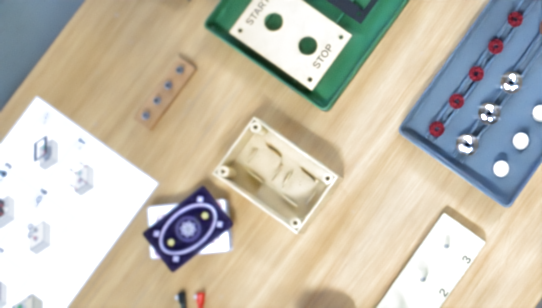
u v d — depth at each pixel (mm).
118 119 1212
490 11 1223
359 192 1205
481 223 1202
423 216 1203
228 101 1215
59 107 1213
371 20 1222
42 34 1343
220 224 1183
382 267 1197
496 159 1206
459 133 1209
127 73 1218
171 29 1223
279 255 1198
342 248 1199
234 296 1193
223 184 1205
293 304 1192
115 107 1214
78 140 1209
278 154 1204
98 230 1199
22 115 1212
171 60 1219
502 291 1195
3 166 1206
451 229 1185
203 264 1196
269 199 1201
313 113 1214
